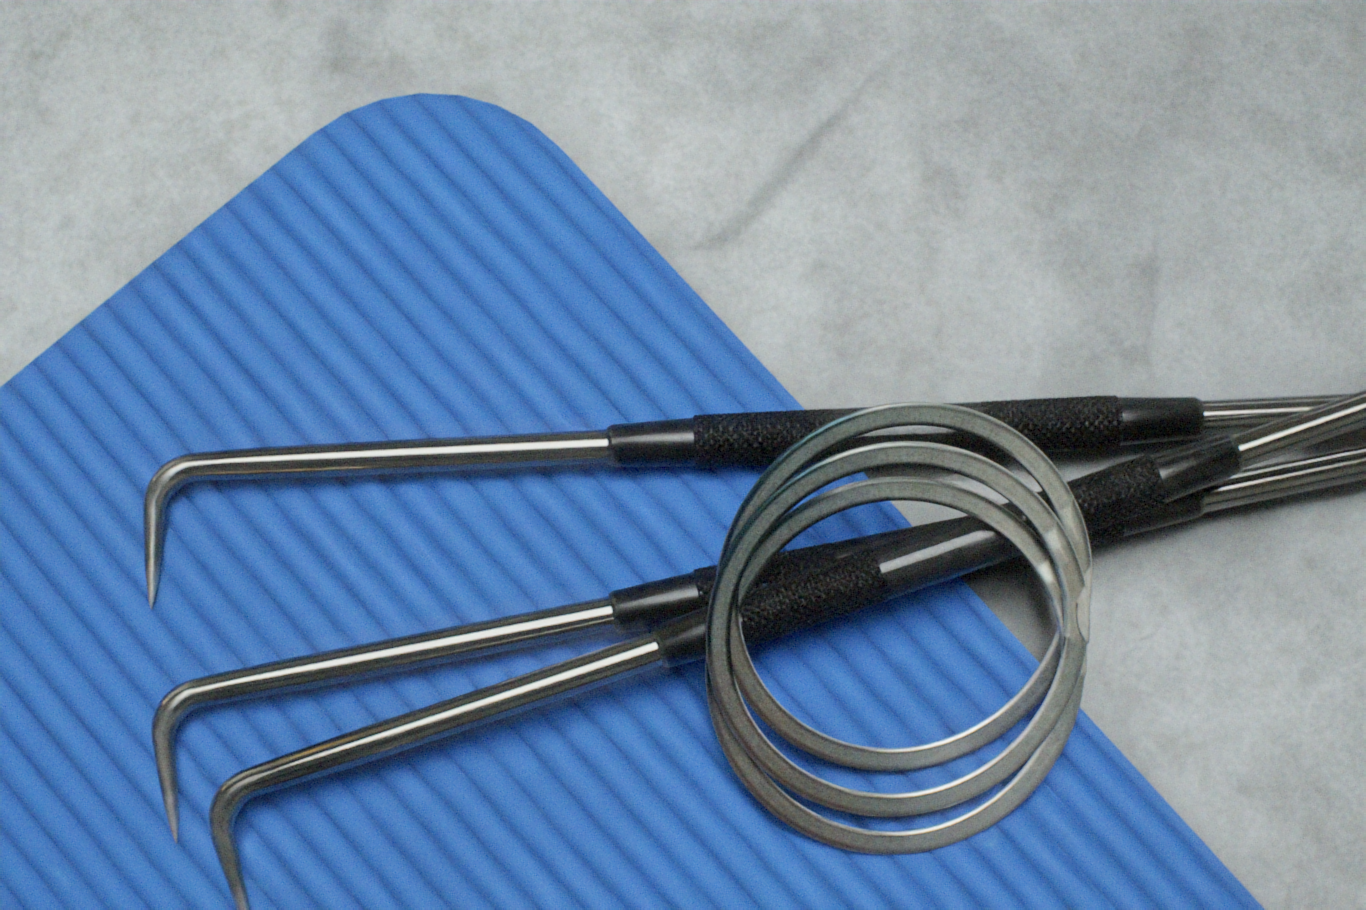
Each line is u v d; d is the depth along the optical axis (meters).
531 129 0.403
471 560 0.384
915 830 0.372
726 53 0.410
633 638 0.370
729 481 0.388
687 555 0.385
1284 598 0.387
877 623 0.382
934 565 0.369
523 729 0.378
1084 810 0.375
